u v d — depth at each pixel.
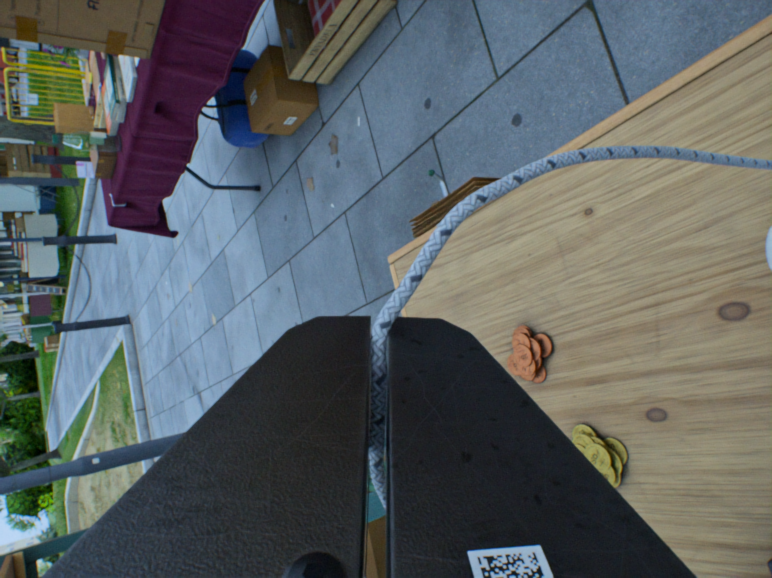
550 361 0.496
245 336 3.269
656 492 0.423
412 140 1.768
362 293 2.117
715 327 0.375
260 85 2.246
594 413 0.463
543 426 0.073
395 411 0.075
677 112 0.382
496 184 0.099
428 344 0.091
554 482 0.065
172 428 5.224
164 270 4.842
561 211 0.470
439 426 0.073
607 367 0.448
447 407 0.076
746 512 0.371
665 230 0.397
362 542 0.067
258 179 2.861
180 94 1.760
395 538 0.057
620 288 0.431
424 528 0.058
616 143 0.422
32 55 13.949
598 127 0.433
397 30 1.776
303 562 0.053
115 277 7.214
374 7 1.759
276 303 2.829
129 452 3.646
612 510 0.061
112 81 1.938
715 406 0.381
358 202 2.076
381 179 1.936
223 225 3.400
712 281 0.374
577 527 0.059
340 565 0.054
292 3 2.134
